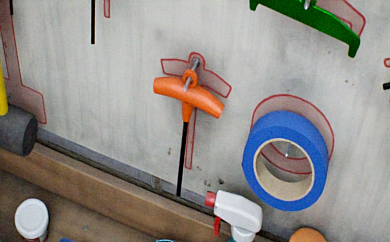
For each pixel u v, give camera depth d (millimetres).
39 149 1119
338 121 791
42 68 942
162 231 1111
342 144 811
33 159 1130
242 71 802
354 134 794
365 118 771
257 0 691
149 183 1083
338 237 922
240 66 798
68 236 1126
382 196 839
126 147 978
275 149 861
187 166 951
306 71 764
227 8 752
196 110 873
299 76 772
